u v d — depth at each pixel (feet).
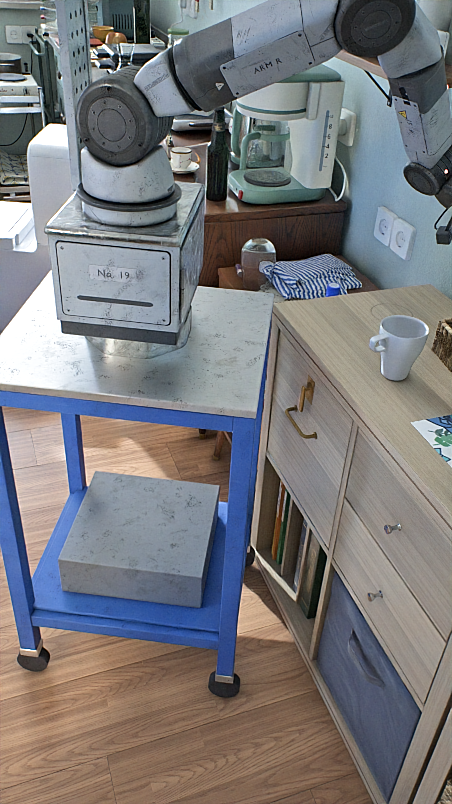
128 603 4.921
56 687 5.168
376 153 5.823
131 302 3.602
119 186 3.349
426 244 5.365
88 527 5.040
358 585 4.311
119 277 3.527
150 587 4.841
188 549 4.915
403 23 2.872
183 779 4.682
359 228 6.265
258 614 5.775
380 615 4.097
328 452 4.411
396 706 4.154
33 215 8.011
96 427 7.687
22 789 4.589
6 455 4.073
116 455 7.319
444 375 4.209
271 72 3.069
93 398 3.670
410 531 3.620
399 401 3.962
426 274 5.425
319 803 4.605
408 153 3.665
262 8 3.001
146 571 4.748
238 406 3.616
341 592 4.624
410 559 3.667
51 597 4.933
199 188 3.967
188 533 5.039
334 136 5.912
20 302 8.809
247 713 5.075
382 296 5.030
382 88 5.603
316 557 5.200
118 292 3.579
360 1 2.777
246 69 3.048
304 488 4.881
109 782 4.646
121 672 5.289
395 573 3.844
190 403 3.618
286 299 5.670
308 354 4.441
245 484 3.893
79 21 3.537
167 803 4.557
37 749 4.799
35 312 4.313
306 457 4.759
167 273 3.483
